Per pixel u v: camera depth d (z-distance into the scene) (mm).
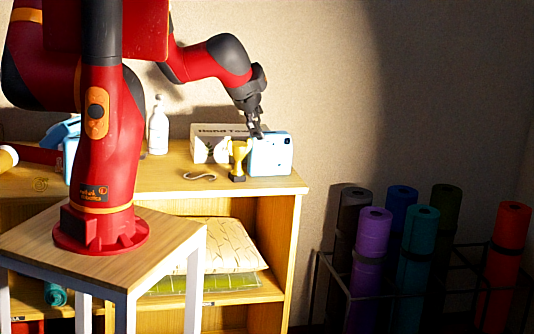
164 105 2314
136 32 1521
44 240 1626
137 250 1618
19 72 1578
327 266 2504
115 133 1552
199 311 1838
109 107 1527
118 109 1544
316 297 2742
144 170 2107
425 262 2396
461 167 2692
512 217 2431
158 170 2116
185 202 2445
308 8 2318
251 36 2304
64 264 1540
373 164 2591
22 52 1592
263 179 2117
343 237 2483
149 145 2217
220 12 2250
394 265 2560
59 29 1530
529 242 2723
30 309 2063
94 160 1552
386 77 2478
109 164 1561
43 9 1520
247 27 2290
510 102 2642
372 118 2522
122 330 1515
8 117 2204
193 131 2192
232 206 2496
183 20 2230
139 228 1668
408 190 2526
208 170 2145
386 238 2326
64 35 1533
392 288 2413
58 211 1759
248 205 2510
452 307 2931
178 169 2134
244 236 2341
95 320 2523
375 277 2365
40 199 1903
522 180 2754
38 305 2084
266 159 2113
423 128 2589
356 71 2441
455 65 2528
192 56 1775
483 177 2734
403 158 2614
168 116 2331
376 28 2402
